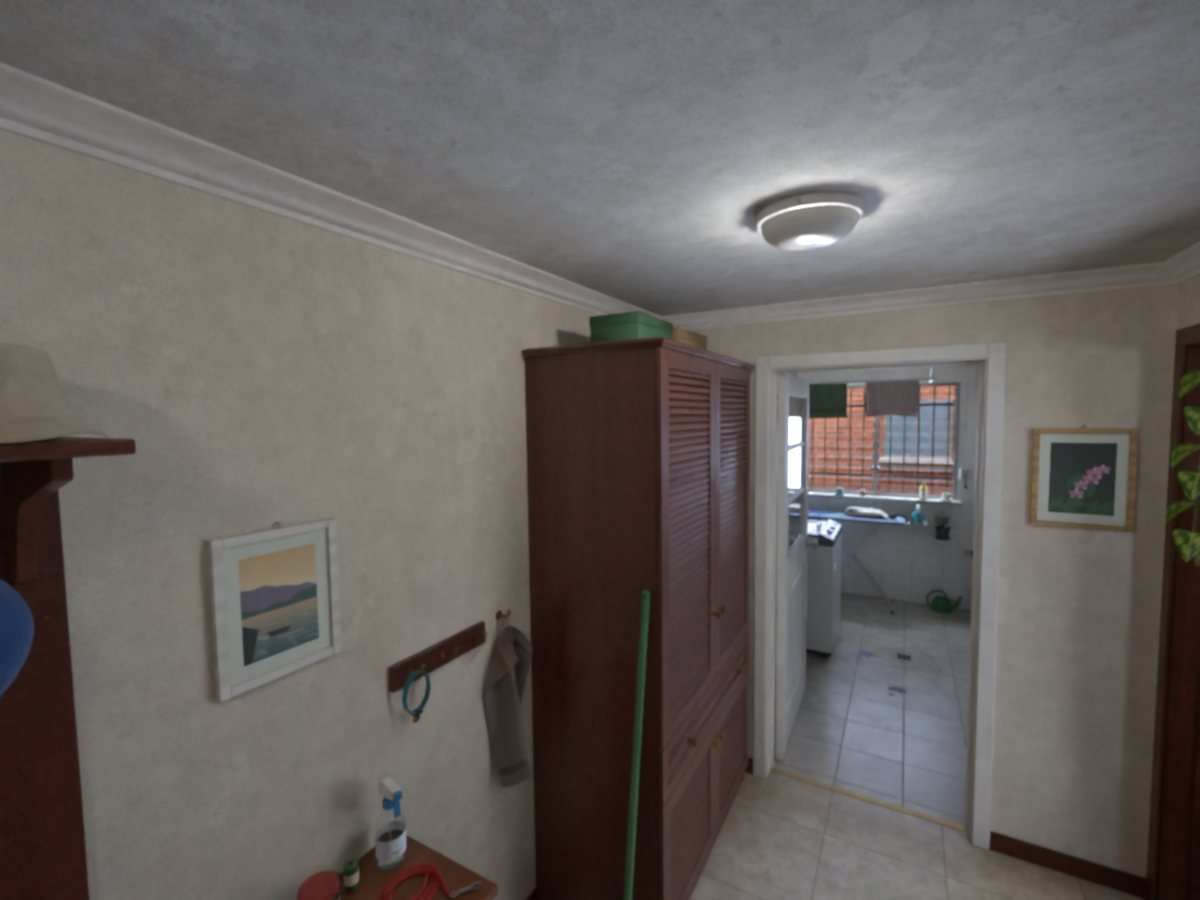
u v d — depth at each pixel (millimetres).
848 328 2403
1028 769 2176
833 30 708
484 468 1720
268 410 1134
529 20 684
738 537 2458
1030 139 1001
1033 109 901
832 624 3986
